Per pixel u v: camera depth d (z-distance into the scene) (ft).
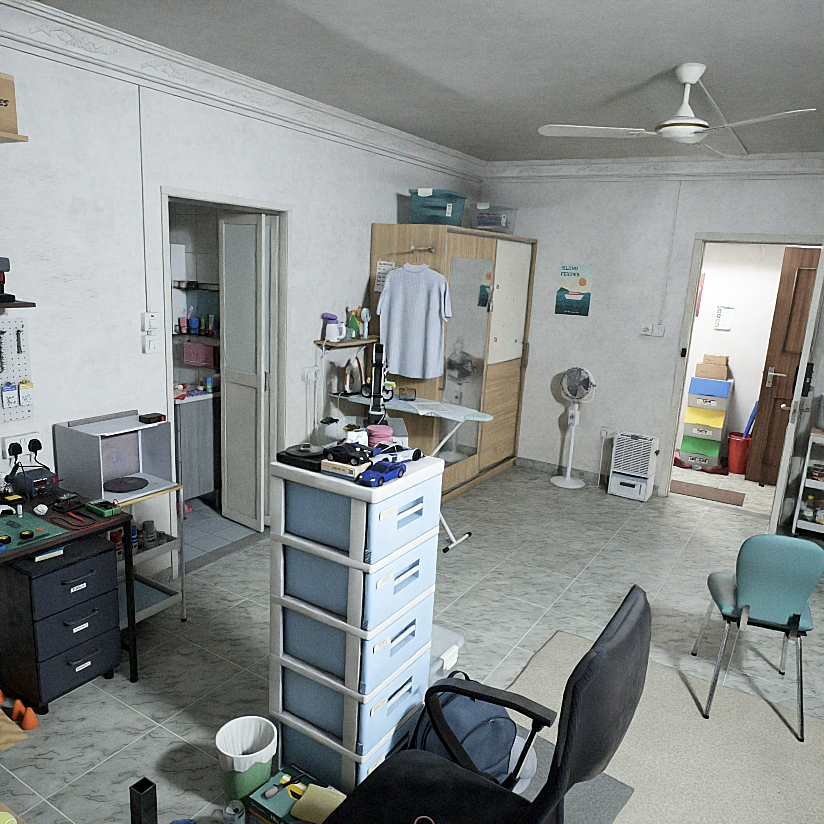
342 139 13.929
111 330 10.220
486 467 18.551
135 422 9.896
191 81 10.564
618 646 3.540
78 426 9.507
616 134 9.652
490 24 8.088
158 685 9.135
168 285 10.915
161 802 7.212
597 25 7.922
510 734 7.007
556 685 9.604
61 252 9.368
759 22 7.550
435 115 13.246
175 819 7.008
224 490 14.781
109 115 9.631
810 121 12.006
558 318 18.826
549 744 8.357
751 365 20.638
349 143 14.139
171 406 11.366
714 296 20.867
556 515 16.298
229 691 9.094
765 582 8.676
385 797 5.224
